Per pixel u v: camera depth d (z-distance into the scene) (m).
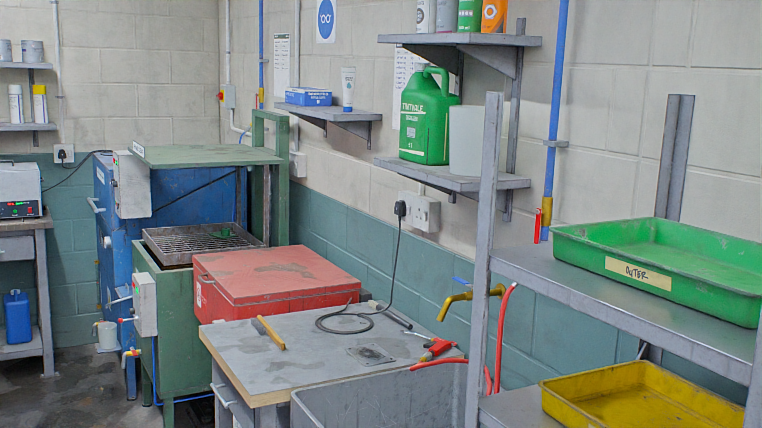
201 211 3.919
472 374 1.374
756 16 1.346
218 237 3.554
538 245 1.384
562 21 1.739
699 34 1.456
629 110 1.630
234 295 2.548
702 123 1.465
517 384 2.065
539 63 1.889
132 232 3.728
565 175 1.830
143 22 4.245
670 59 1.522
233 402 2.207
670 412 1.369
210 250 3.187
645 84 1.586
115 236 3.731
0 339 4.054
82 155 4.238
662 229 1.397
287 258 3.035
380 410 2.127
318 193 3.255
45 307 3.924
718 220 1.449
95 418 3.585
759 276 1.219
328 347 2.282
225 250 3.220
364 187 2.839
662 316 1.013
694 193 1.494
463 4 1.925
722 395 1.469
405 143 2.173
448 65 2.173
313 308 2.682
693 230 1.337
